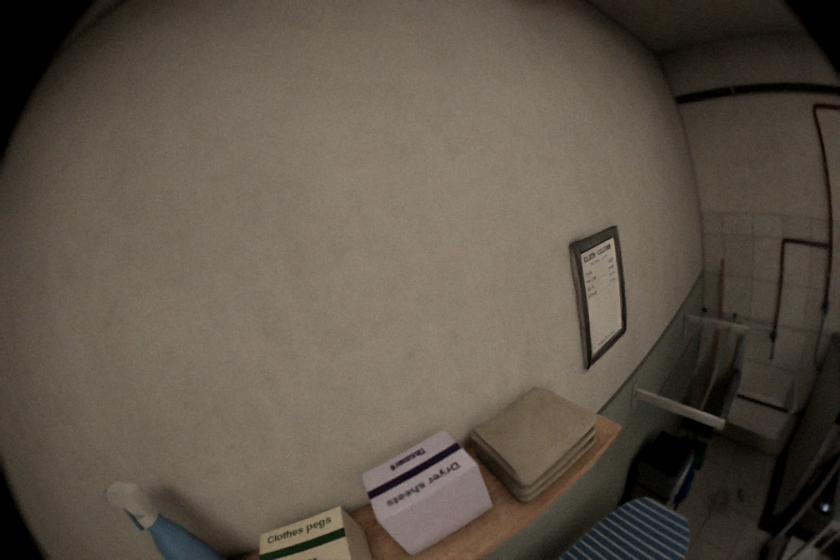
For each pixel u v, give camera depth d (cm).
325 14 23.6
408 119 33.4
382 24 27.9
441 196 37.7
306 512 35.1
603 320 60.5
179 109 18.6
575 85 47.7
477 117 38.1
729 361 113.8
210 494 27.3
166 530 15.5
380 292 36.1
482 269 42.8
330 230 31.8
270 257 29.0
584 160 51.2
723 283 103.6
